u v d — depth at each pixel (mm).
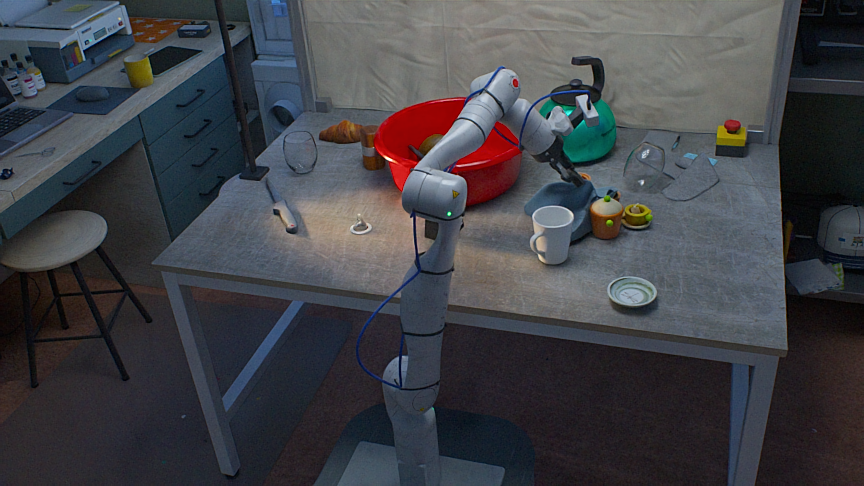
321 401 2548
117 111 2635
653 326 1623
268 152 2361
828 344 2607
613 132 2163
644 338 1637
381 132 2102
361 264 1866
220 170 3176
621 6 2171
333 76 2531
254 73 3244
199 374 2107
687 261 1793
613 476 2235
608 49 2241
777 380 2492
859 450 2252
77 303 3060
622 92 2293
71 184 2404
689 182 2053
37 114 2614
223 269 1887
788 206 2874
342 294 1801
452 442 1975
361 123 2479
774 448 2278
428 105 2232
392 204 2075
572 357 2637
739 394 2151
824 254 2608
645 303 1646
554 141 1792
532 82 2352
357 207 2075
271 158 2328
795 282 2512
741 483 1763
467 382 2574
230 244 1972
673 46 2183
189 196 3005
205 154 3070
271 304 2975
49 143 2470
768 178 2057
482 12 2289
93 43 2935
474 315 1735
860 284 2492
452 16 2316
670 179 2085
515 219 1979
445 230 1513
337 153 2327
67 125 2570
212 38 3152
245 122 2165
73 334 2908
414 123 2229
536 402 2483
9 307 3068
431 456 1792
